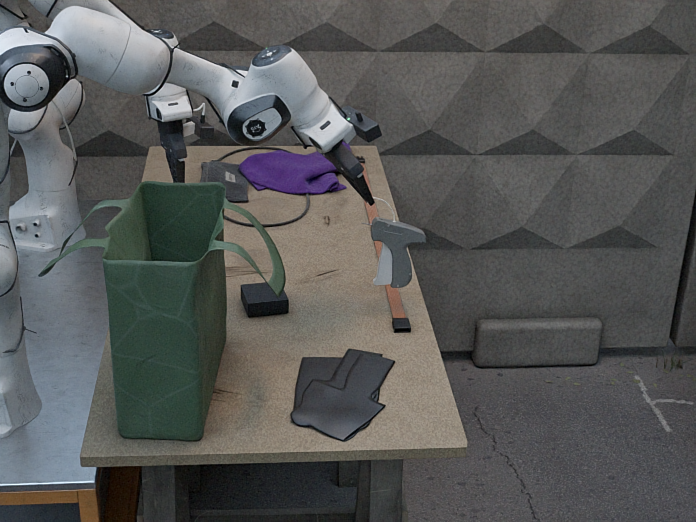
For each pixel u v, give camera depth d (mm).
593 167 3150
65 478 1817
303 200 2631
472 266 3269
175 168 2331
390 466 2000
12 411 1925
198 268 1612
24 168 3007
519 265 3281
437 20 2890
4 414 1918
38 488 1807
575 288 3334
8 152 1779
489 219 3190
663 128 3107
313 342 2026
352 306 2155
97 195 3048
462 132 3062
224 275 1929
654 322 3414
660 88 3048
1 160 1757
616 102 3050
